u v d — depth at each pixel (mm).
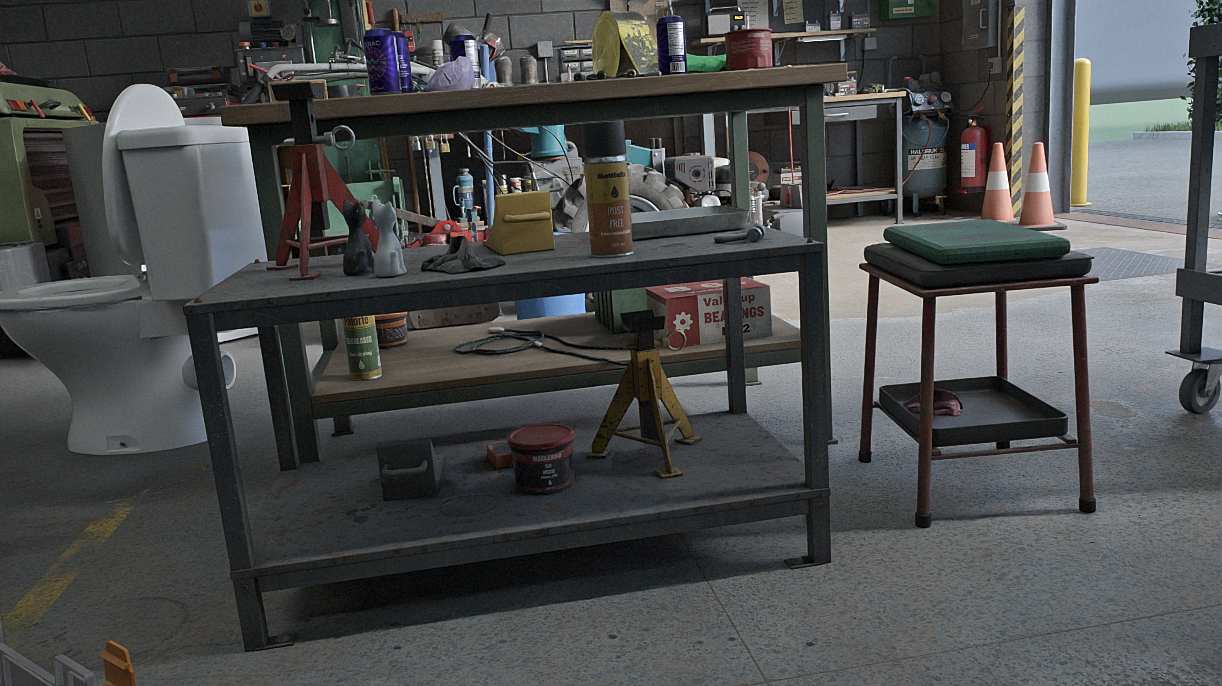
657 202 3679
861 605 1408
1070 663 1226
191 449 2407
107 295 2292
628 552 1641
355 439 2387
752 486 1546
